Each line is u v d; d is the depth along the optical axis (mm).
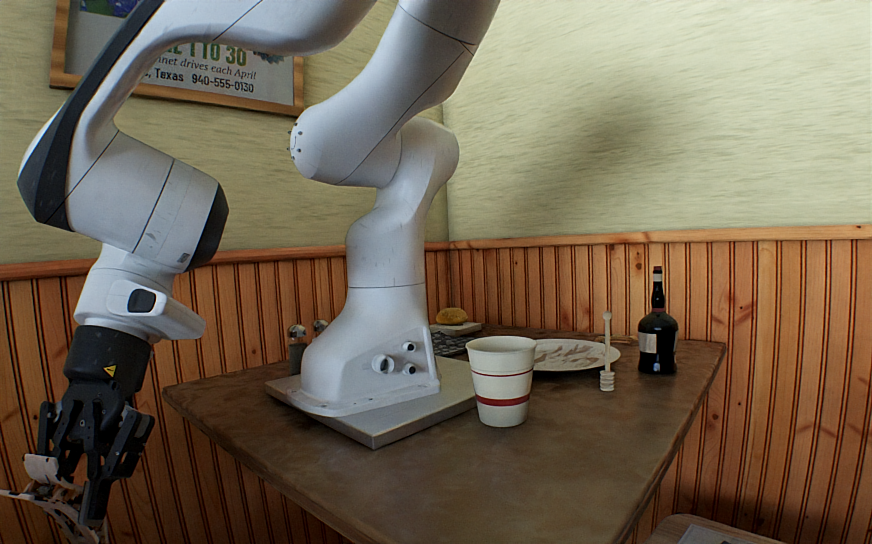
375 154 539
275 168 898
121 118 668
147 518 697
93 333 341
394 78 484
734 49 741
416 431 478
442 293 1291
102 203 300
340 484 369
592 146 977
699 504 860
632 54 885
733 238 778
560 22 991
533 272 1120
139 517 687
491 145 1172
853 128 619
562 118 1021
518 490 348
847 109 621
